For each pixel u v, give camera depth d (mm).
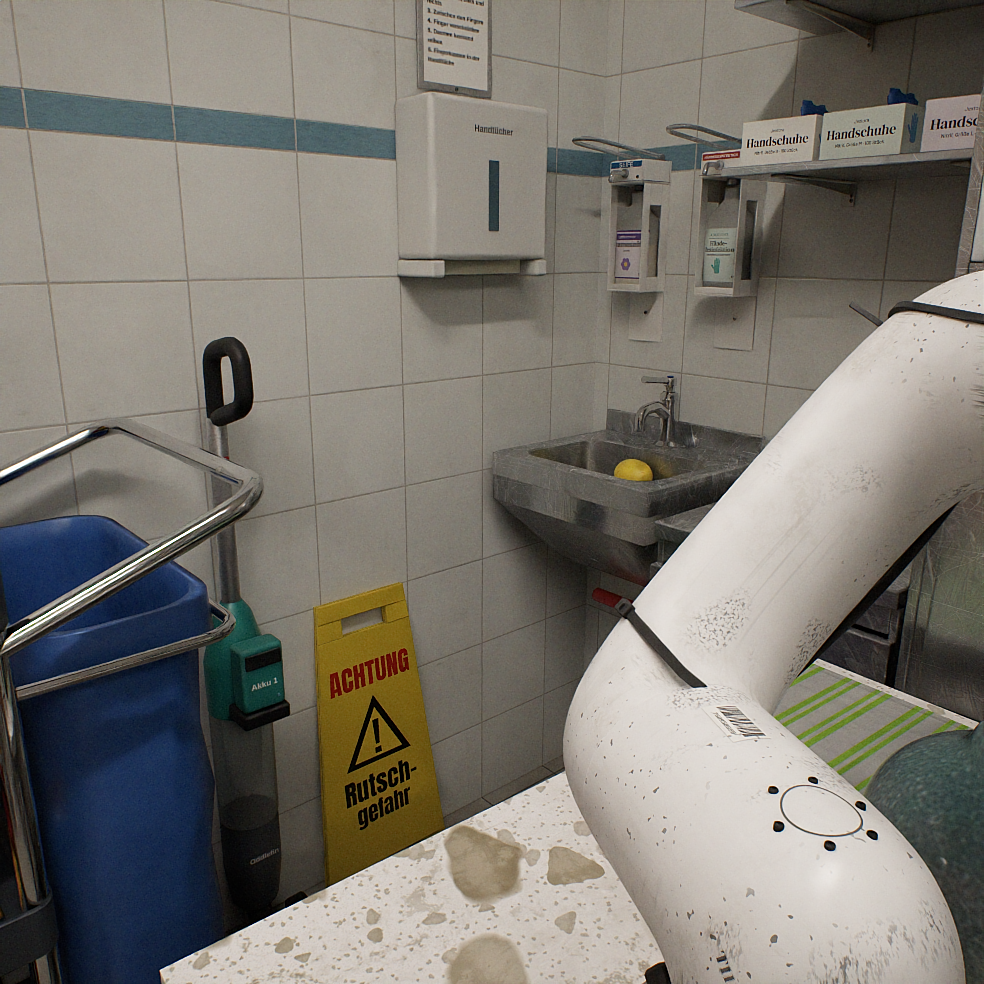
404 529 1699
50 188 1170
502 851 696
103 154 1204
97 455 1284
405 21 1469
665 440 1770
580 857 689
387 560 1688
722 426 1736
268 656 1331
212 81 1280
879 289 1451
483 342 1733
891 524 335
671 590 334
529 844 704
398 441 1645
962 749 573
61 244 1193
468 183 1491
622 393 1920
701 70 1632
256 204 1364
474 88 1582
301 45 1358
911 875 225
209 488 1412
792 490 330
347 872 1675
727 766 265
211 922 1018
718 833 246
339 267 1484
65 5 1137
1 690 739
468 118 1462
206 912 995
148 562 802
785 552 330
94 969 932
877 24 1380
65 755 863
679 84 1673
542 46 1675
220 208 1328
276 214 1389
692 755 274
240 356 1193
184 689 925
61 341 1219
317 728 1660
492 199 1530
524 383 1832
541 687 2081
